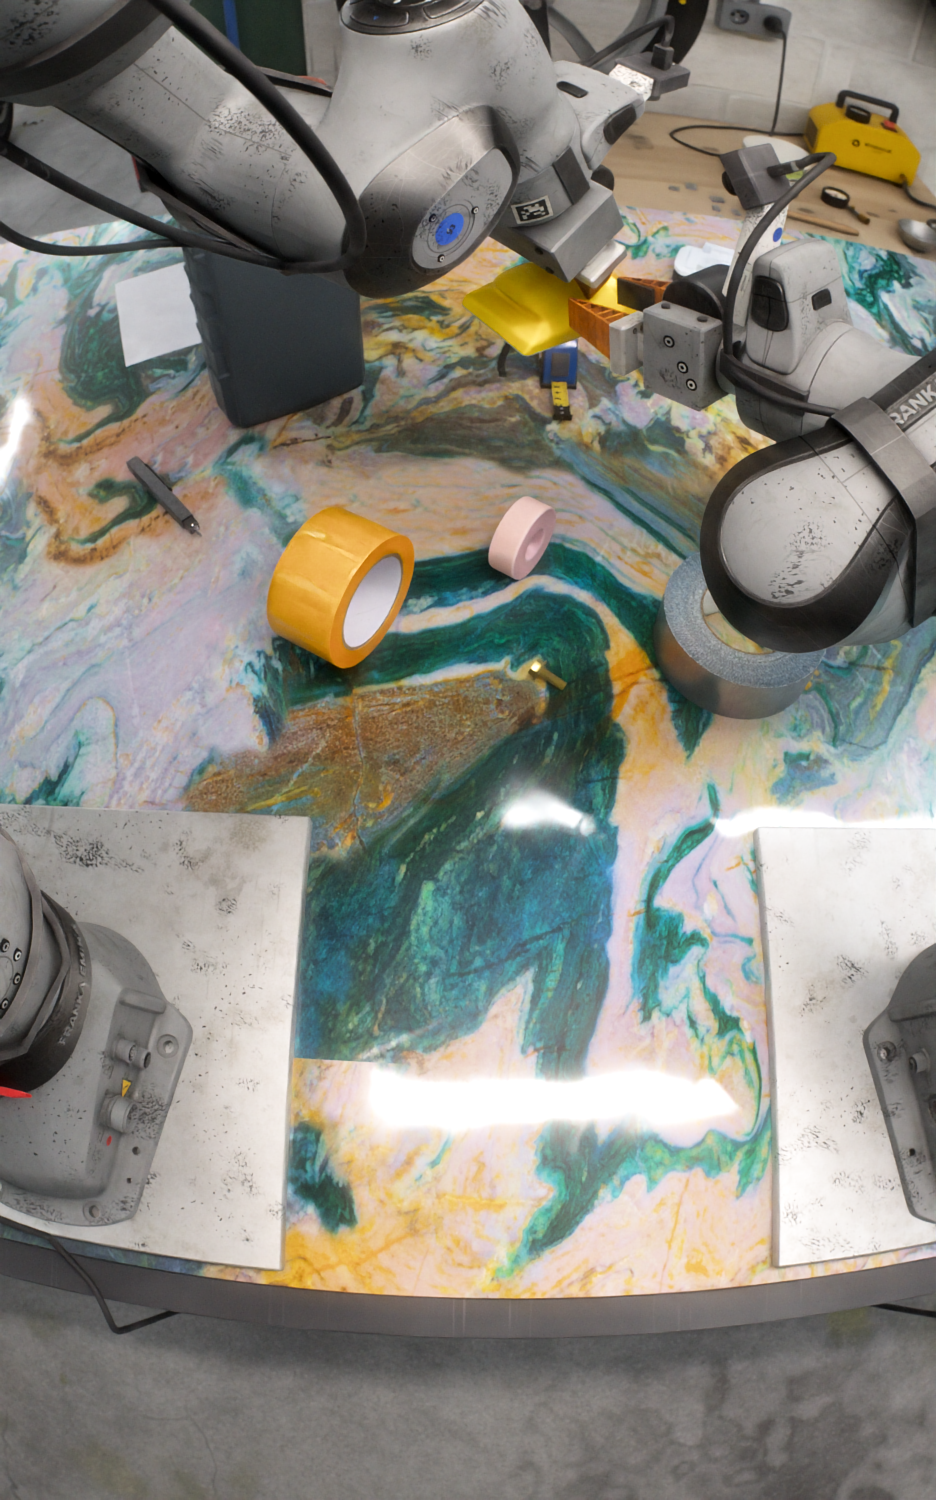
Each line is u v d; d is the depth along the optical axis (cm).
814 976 61.6
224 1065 58.1
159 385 89.5
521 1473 109.0
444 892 65.4
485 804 68.4
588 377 90.3
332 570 64.1
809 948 62.5
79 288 100.0
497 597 76.8
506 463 83.9
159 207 255.1
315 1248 54.0
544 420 86.9
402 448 84.6
